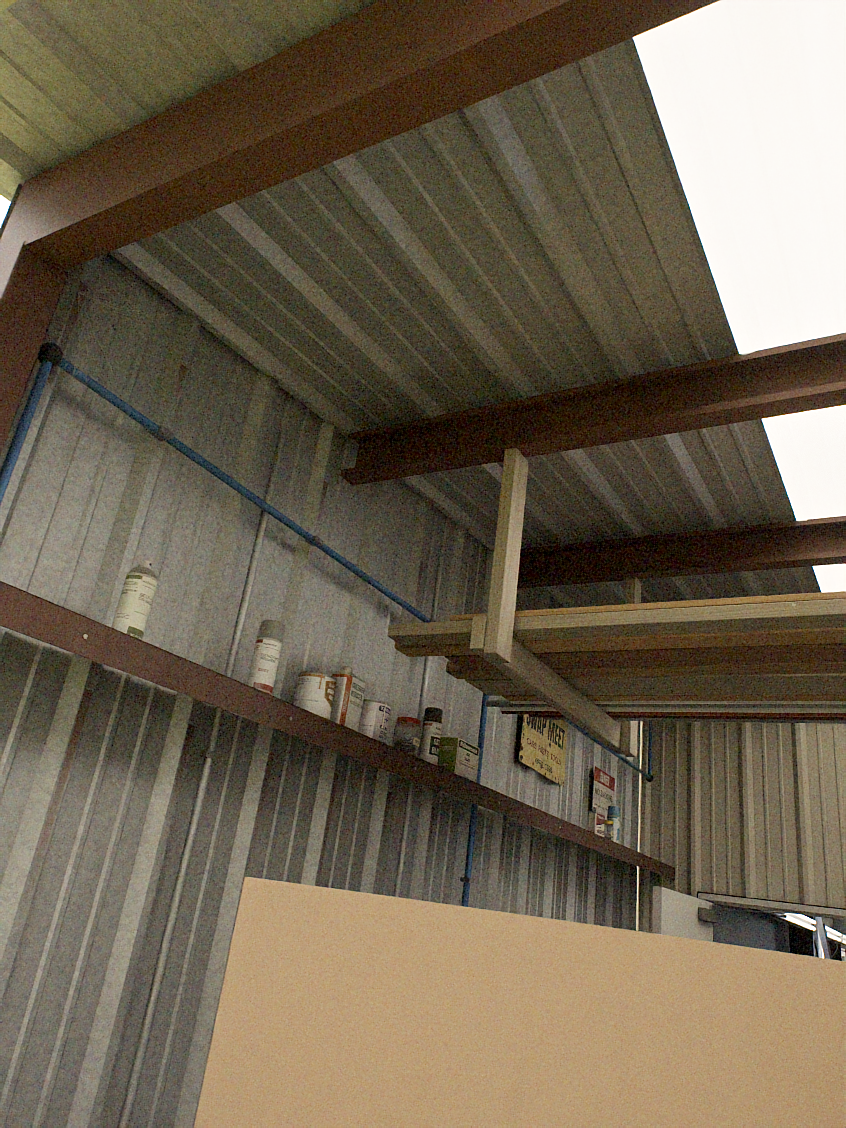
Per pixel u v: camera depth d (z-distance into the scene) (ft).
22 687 5.315
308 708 6.967
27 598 4.576
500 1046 2.314
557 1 3.384
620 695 8.705
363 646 8.735
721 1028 2.076
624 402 7.310
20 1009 5.133
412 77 3.739
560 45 3.519
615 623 6.716
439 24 3.761
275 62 4.421
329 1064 2.536
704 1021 2.099
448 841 9.934
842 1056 1.939
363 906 2.691
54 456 5.666
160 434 6.169
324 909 2.757
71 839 5.530
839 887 14.801
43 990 5.269
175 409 6.547
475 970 2.431
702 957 2.157
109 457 6.047
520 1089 2.246
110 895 5.758
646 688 8.310
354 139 4.082
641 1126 2.077
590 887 14.005
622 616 6.710
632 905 16.035
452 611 10.417
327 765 7.948
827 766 15.656
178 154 4.559
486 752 11.074
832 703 7.953
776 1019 2.028
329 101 3.977
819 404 6.342
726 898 15.539
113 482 6.078
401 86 3.787
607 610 6.811
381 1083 2.436
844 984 1.990
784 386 6.608
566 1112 2.170
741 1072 2.020
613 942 2.276
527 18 3.441
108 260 6.223
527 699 9.365
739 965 2.110
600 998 2.237
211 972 6.469
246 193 4.491
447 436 8.200
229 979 2.830
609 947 2.276
